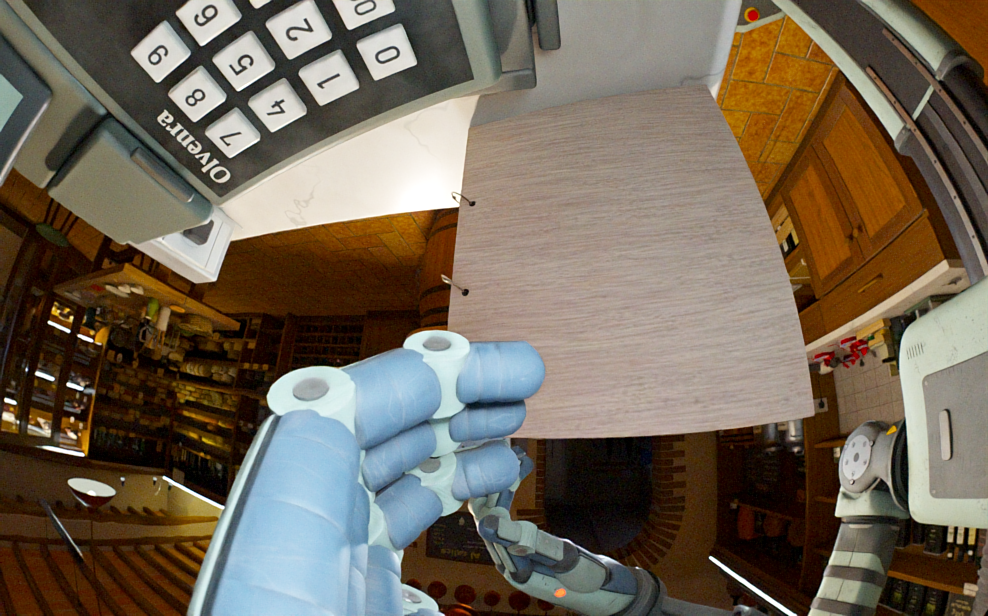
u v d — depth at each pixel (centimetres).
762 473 225.6
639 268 21.6
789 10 42.9
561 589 15.6
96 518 174.9
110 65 7.2
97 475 255.5
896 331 76.5
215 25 8.3
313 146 15.7
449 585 276.7
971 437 10.0
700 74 24.1
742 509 219.4
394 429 5.1
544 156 28.0
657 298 20.4
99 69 7.0
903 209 61.2
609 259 22.6
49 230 117.9
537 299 23.4
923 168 24.2
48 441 170.6
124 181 12.1
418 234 221.7
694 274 20.0
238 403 359.6
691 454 283.6
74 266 224.0
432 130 33.4
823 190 104.2
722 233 20.2
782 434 168.8
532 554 15.1
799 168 117.9
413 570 287.8
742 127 121.0
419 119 32.0
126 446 294.3
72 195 12.1
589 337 21.2
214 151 13.5
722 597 218.0
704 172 22.1
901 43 19.4
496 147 30.4
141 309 137.0
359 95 14.1
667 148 24.0
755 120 115.7
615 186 24.4
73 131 8.8
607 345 20.6
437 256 171.6
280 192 42.2
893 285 69.4
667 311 19.9
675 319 19.5
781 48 81.8
